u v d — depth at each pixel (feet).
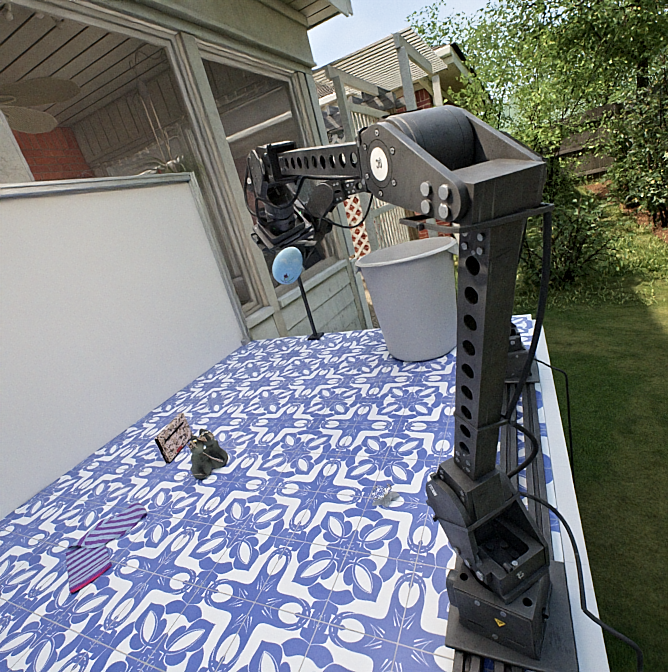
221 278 6.012
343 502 2.503
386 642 1.673
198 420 4.144
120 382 4.385
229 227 6.882
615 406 6.343
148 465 3.540
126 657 1.902
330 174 1.543
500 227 0.914
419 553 2.029
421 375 3.832
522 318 4.503
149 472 3.425
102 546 2.677
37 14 4.836
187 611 2.053
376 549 2.116
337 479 2.722
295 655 1.717
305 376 4.515
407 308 3.835
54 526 3.038
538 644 1.400
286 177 2.081
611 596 3.804
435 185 0.892
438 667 1.542
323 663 1.659
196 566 2.318
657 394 6.359
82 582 2.386
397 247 4.542
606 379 7.079
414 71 13.753
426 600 1.796
